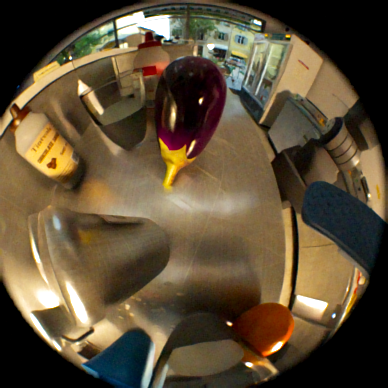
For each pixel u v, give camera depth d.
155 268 0.075
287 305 0.634
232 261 0.119
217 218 0.137
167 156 0.126
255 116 1.578
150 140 0.179
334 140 0.084
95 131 0.200
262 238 0.128
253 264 0.116
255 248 0.123
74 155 0.126
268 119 1.426
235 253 0.122
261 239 0.127
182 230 0.131
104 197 0.142
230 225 0.134
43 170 0.077
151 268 0.069
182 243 0.126
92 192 0.144
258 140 0.192
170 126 0.100
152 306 0.096
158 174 0.156
